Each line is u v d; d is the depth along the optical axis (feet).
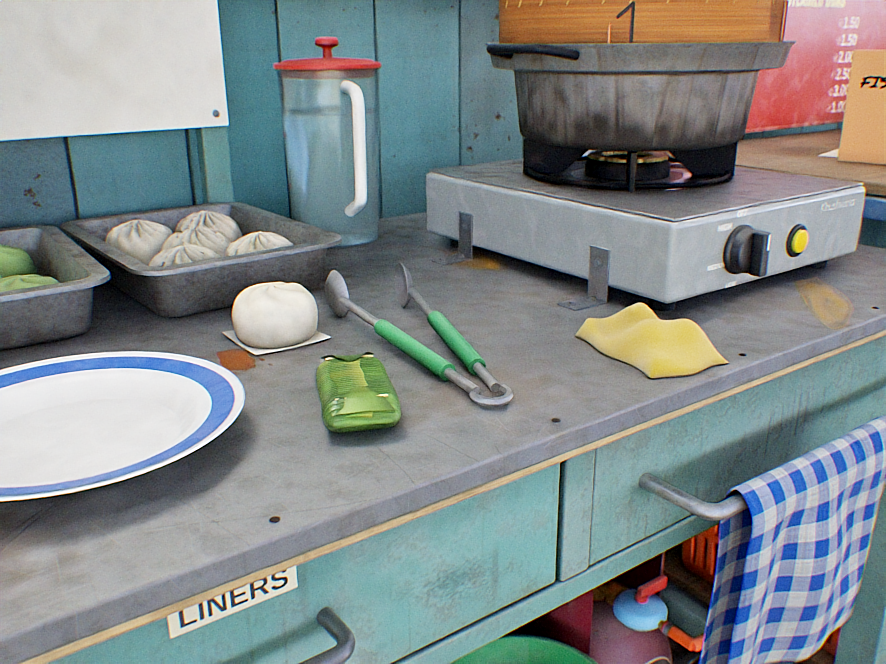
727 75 2.529
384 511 1.451
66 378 1.822
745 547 2.104
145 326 2.318
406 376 1.961
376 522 1.447
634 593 3.751
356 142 2.892
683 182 2.660
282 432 1.685
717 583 2.074
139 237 2.758
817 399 2.465
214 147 3.168
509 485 1.761
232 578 1.302
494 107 4.323
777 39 2.577
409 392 1.872
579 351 2.109
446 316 2.383
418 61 3.982
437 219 3.117
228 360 2.062
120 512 1.403
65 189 3.213
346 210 3.085
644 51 2.370
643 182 2.808
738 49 2.405
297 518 1.382
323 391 1.714
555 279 2.741
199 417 1.627
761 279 2.723
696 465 2.174
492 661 3.577
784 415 2.375
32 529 1.356
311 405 1.809
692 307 2.446
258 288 2.156
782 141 4.641
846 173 3.544
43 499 1.445
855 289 2.608
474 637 1.821
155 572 1.244
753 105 4.567
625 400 1.822
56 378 1.817
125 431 1.665
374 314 2.405
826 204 2.647
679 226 2.247
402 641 1.696
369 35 3.795
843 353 2.484
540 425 1.708
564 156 2.973
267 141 3.643
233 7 3.403
